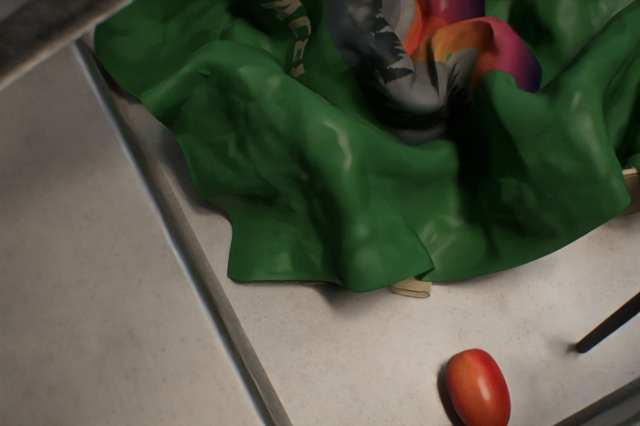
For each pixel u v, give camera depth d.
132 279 0.225
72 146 0.240
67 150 0.239
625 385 0.401
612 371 0.403
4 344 0.220
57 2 0.171
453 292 0.418
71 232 0.230
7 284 0.225
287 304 0.417
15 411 0.213
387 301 0.417
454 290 0.418
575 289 0.418
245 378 0.217
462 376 0.378
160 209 0.234
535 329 0.411
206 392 0.215
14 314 0.222
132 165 0.238
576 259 0.424
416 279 0.415
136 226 0.231
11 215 0.232
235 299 0.418
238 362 0.219
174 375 0.216
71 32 0.175
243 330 0.412
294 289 0.419
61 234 0.230
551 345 0.408
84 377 0.216
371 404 0.399
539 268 0.422
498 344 0.409
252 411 0.213
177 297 0.224
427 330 0.411
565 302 0.416
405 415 0.397
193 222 0.433
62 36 0.175
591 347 0.394
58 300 0.224
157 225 0.231
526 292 0.418
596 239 0.427
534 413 0.397
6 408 0.214
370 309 0.415
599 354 0.406
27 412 0.213
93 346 0.219
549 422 0.395
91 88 0.246
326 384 0.402
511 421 0.395
